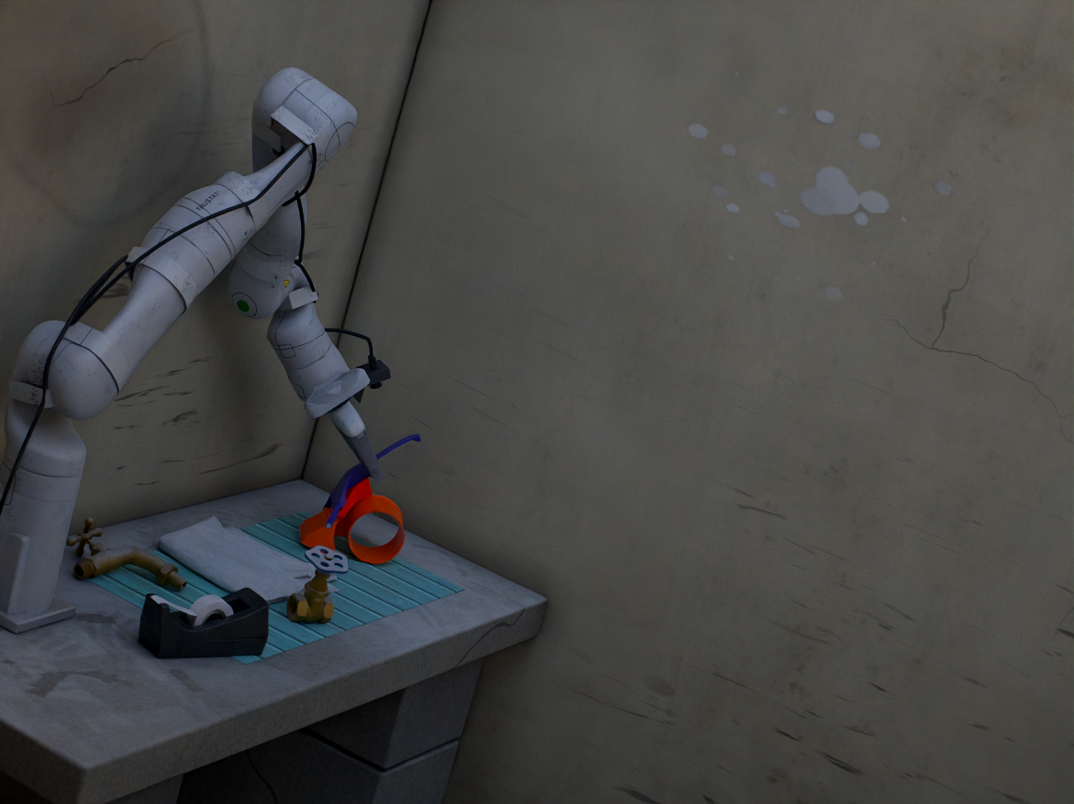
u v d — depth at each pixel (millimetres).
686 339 3329
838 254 3212
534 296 3431
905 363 3185
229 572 3177
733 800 3374
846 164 3192
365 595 3286
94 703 2756
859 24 3161
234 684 2910
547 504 3458
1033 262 3088
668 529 3374
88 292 2835
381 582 3346
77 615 2966
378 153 3498
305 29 3227
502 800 3549
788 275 3248
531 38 3387
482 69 3429
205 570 3179
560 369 3424
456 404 3510
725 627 3350
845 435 3236
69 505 2878
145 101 2994
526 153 3411
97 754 2642
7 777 2740
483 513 3509
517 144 3416
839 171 3197
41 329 2832
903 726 3243
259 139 3020
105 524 3265
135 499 3304
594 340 3394
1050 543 3119
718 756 3377
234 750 2866
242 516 3433
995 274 3113
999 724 3178
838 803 3299
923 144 3139
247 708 2862
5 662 2787
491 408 3483
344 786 3358
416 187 3500
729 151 3267
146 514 3340
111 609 3011
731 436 3314
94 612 2988
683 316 3327
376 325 3558
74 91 2870
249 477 3532
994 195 3102
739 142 3259
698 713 3384
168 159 3080
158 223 2898
